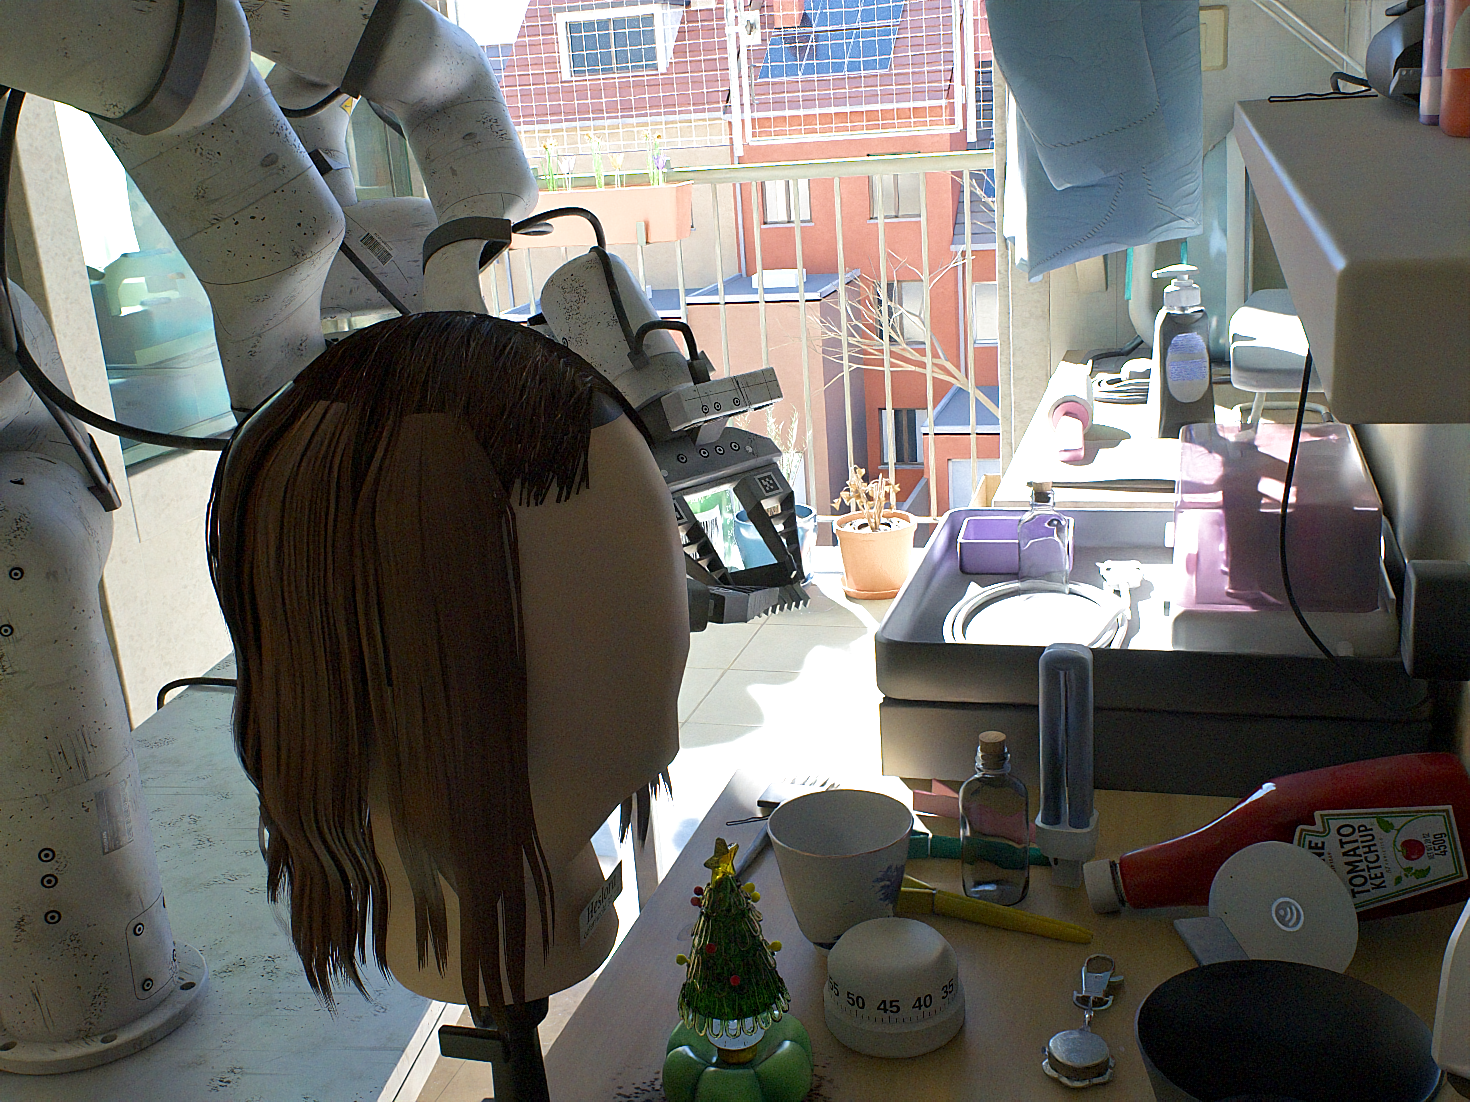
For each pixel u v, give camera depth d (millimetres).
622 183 4013
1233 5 1948
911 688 1064
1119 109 1198
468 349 566
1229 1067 701
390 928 643
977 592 1232
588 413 568
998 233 2234
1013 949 839
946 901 872
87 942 818
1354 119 492
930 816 998
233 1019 855
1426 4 417
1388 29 546
